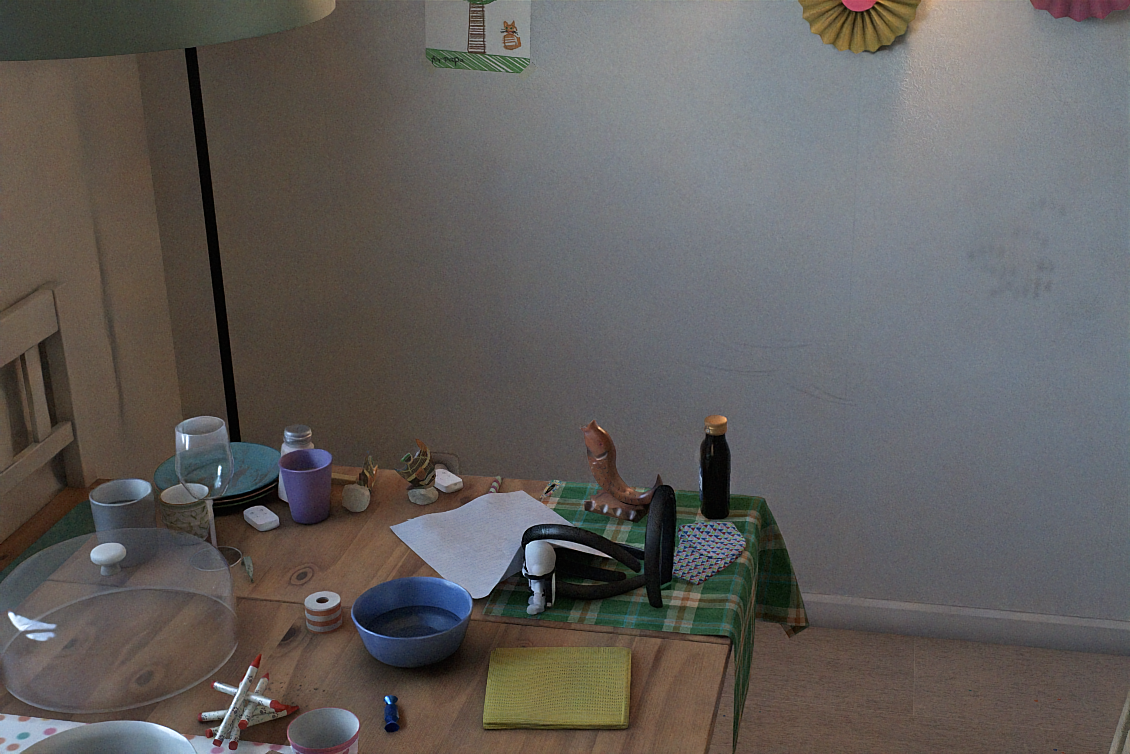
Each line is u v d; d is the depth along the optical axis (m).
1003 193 2.885
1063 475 3.064
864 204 2.949
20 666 1.836
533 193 3.085
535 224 3.109
